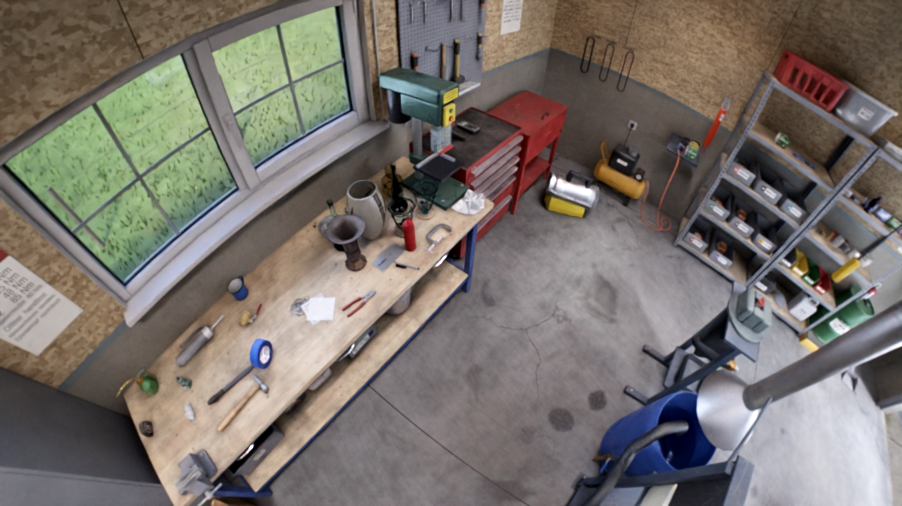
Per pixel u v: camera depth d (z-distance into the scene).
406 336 2.071
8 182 0.456
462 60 1.973
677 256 2.830
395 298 1.498
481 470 1.783
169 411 1.058
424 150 2.040
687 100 2.297
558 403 2.045
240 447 1.026
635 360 2.213
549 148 3.753
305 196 1.633
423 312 2.177
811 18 1.145
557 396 2.075
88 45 0.482
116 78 0.621
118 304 0.933
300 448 1.607
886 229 1.212
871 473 1.279
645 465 1.302
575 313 2.462
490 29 2.020
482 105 2.532
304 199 1.638
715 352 1.519
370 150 1.848
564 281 2.638
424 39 1.609
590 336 2.344
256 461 1.458
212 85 0.925
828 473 1.387
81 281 0.755
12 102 0.381
